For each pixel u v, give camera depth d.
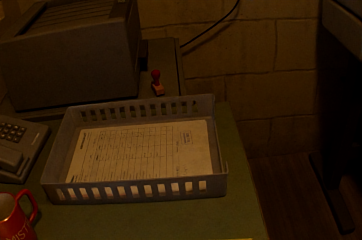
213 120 0.802
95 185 0.599
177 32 1.347
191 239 0.559
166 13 1.295
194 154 0.717
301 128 1.676
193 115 0.817
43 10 1.096
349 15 0.972
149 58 1.175
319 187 1.564
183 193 0.616
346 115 1.240
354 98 1.177
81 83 0.931
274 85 1.517
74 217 0.613
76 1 1.141
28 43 0.844
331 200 1.439
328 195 1.469
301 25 1.341
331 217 1.411
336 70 1.478
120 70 0.915
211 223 0.582
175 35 1.354
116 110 0.806
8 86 0.917
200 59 1.425
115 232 0.582
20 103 0.955
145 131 0.792
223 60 1.432
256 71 1.470
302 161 1.719
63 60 0.884
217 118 0.819
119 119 0.821
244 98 1.552
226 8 1.292
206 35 1.360
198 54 1.410
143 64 1.143
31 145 0.759
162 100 0.793
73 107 0.799
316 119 1.646
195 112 0.815
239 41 1.381
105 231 0.584
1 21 1.066
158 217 0.603
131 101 0.793
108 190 0.655
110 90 0.951
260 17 1.318
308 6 1.288
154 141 0.762
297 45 1.398
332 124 1.672
